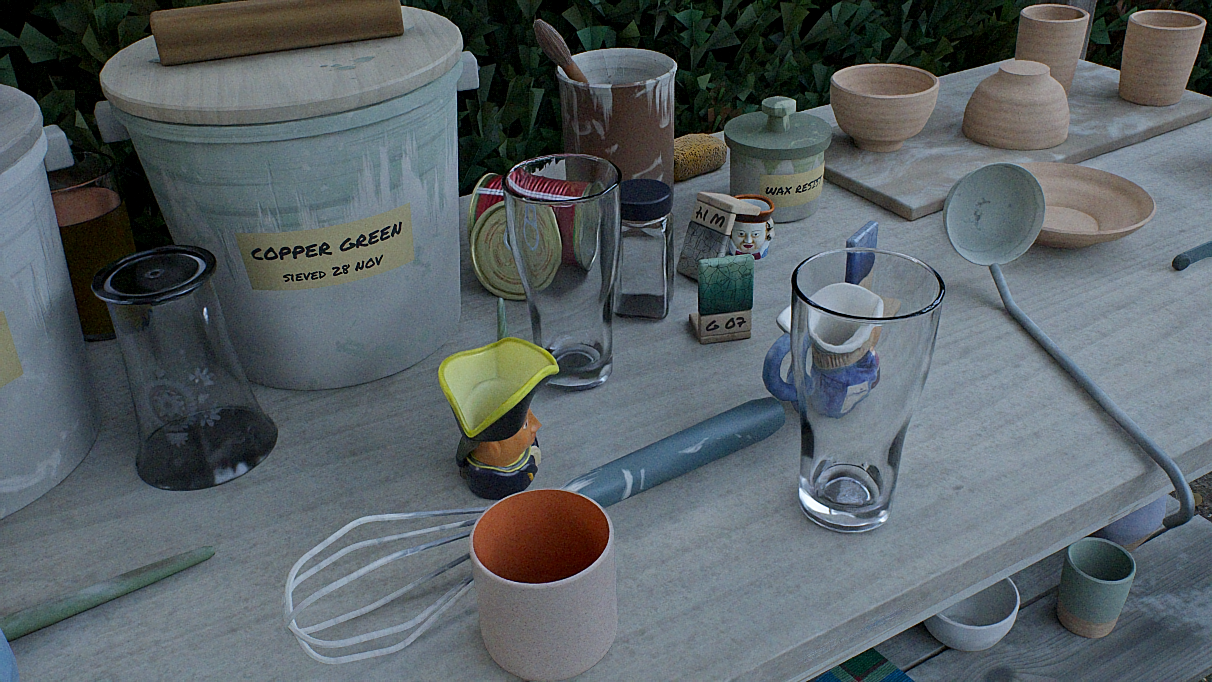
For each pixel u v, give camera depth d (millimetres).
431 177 806
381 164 758
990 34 1745
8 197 663
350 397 840
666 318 925
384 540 646
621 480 690
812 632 616
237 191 737
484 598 570
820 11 1597
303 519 718
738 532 690
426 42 803
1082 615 1271
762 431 753
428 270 842
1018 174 923
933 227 1055
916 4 1813
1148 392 804
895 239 1036
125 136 788
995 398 805
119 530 715
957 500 709
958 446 757
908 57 1643
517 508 614
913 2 1807
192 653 621
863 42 1607
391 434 796
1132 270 965
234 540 703
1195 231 1026
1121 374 826
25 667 616
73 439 765
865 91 1221
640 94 1009
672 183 1098
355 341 827
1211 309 902
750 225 991
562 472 750
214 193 742
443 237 849
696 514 707
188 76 753
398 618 638
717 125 1505
